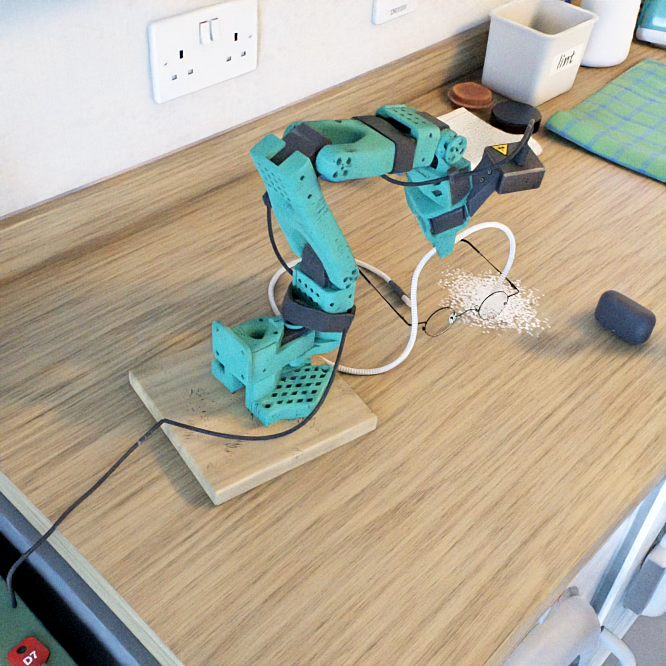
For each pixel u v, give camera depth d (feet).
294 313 2.449
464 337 2.927
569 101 4.329
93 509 2.289
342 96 3.804
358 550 2.254
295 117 3.638
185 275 3.061
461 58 4.367
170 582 2.145
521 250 3.339
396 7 3.826
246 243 3.235
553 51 4.058
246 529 2.276
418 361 2.818
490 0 4.412
